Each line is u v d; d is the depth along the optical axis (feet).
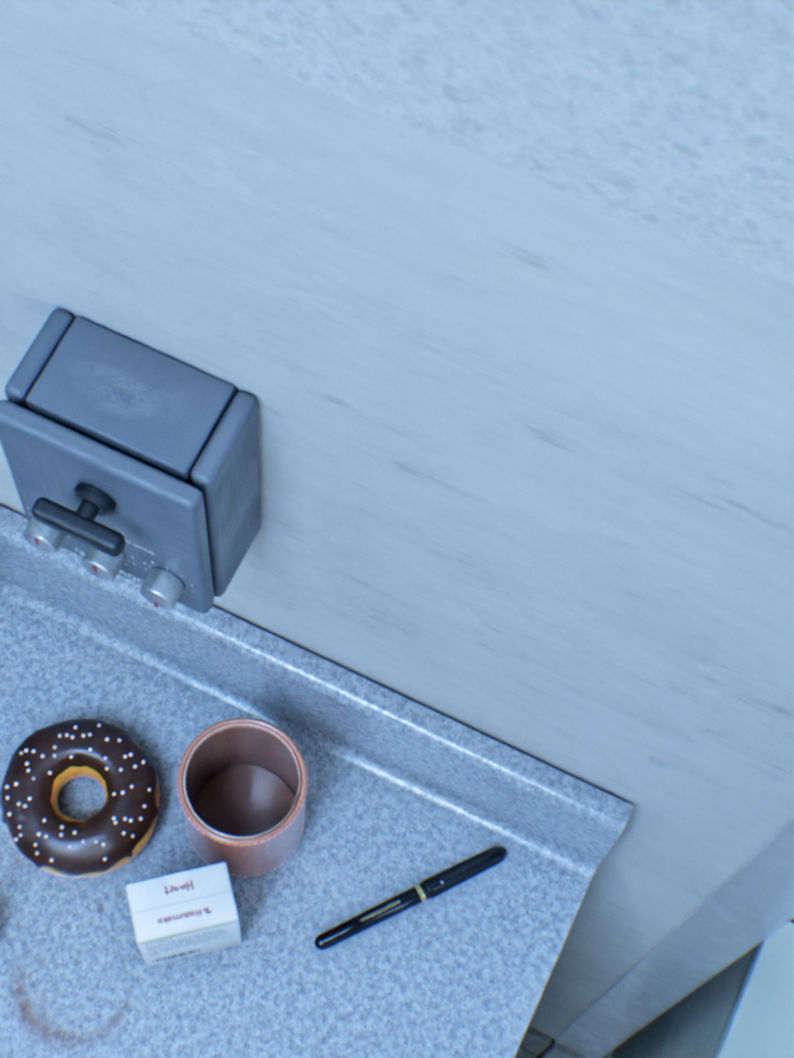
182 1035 3.888
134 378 2.887
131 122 2.341
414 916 3.990
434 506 2.943
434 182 2.137
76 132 2.431
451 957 3.956
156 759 4.121
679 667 3.045
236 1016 3.904
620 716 3.373
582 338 2.284
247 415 2.869
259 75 2.114
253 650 3.883
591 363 2.326
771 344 2.101
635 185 1.962
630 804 3.758
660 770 3.526
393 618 3.487
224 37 2.081
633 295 2.147
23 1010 3.905
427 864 4.034
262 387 2.856
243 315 2.669
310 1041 3.885
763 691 2.969
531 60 1.862
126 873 4.021
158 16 2.106
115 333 2.921
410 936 3.973
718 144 1.839
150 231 2.577
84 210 2.616
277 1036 3.889
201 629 3.905
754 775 3.315
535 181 2.041
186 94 2.223
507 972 3.945
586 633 3.105
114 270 2.741
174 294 2.716
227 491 2.952
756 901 3.964
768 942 4.620
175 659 4.173
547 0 1.772
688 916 4.314
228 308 2.672
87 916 3.984
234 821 4.050
